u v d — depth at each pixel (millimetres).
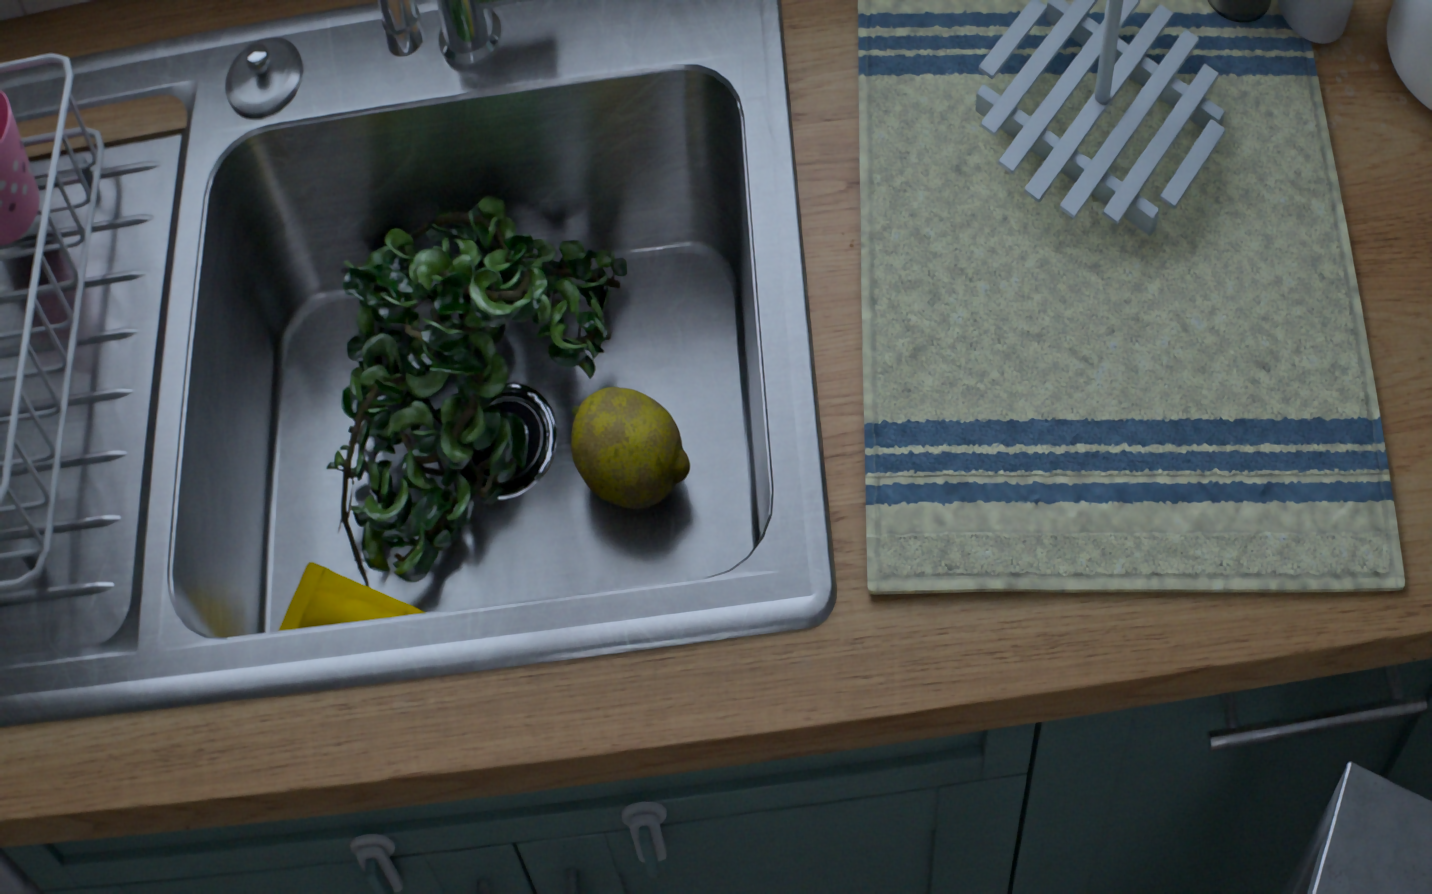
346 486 1300
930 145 1287
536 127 1331
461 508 1296
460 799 1091
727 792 1220
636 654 1103
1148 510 1160
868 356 1204
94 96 1286
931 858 1391
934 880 1414
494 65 1309
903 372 1199
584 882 1307
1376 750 1386
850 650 1111
